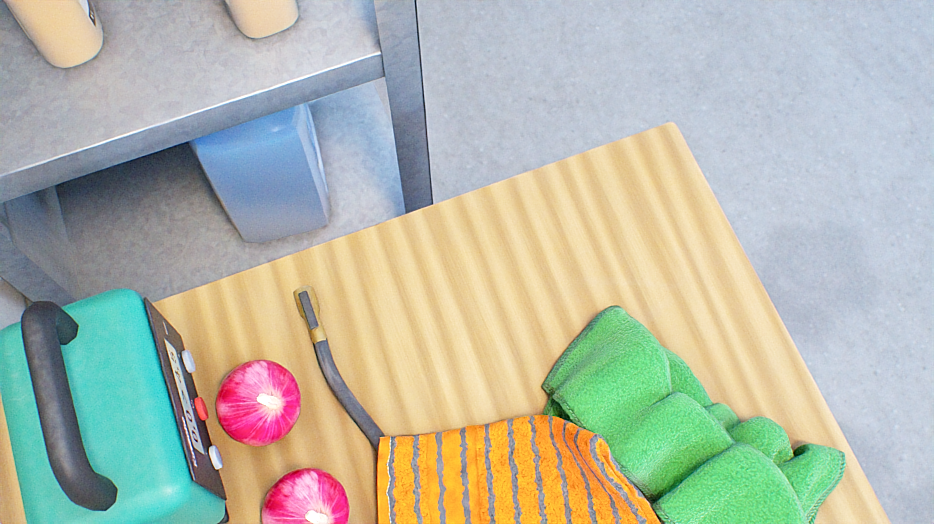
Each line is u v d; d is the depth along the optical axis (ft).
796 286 5.777
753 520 2.245
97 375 2.088
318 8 2.777
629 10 6.555
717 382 2.515
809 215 5.958
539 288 2.618
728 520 2.265
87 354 2.106
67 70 2.700
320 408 2.493
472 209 2.710
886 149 6.133
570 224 2.691
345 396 2.460
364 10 2.774
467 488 2.367
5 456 2.449
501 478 2.376
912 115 6.228
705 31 6.486
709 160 6.108
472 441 2.411
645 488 2.365
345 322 2.583
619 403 2.355
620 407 2.354
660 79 6.342
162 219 3.972
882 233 5.909
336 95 4.197
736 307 2.594
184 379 2.302
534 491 2.364
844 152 6.126
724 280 2.625
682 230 2.683
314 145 3.582
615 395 2.345
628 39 6.464
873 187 6.030
